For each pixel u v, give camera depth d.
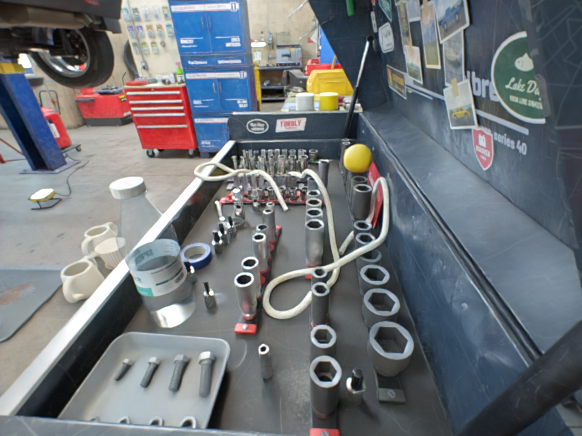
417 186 0.398
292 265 0.491
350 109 0.842
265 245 0.446
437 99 0.435
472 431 0.172
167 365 0.338
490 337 0.219
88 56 2.239
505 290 0.227
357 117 0.876
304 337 0.369
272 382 0.321
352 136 0.908
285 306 0.414
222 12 2.967
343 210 0.649
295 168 0.768
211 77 3.309
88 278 1.676
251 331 0.371
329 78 2.118
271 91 7.958
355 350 0.351
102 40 2.220
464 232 0.295
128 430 0.155
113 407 0.300
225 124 3.590
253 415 0.292
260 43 7.356
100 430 0.155
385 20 0.598
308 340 0.365
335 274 0.455
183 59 3.228
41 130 3.418
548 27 0.055
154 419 0.281
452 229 0.305
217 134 3.666
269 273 0.475
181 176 3.339
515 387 0.149
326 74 2.102
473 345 0.242
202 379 0.311
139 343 0.353
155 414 0.293
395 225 0.472
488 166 0.334
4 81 3.040
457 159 0.423
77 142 4.752
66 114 5.467
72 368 0.304
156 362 0.331
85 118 5.666
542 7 0.053
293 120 0.893
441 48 0.371
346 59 0.789
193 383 0.319
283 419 0.288
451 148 0.435
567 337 0.127
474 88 0.316
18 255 2.110
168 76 3.589
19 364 1.364
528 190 0.272
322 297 0.336
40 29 2.195
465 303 0.255
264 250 0.447
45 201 2.735
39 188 3.159
